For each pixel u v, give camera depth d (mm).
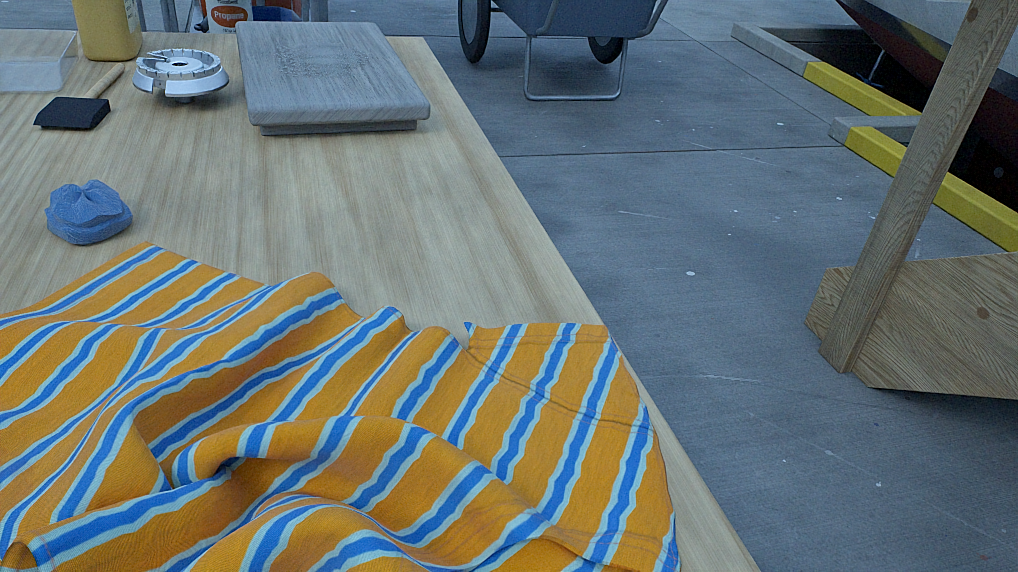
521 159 2669
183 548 317
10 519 312
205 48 931
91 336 422
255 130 740
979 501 1500
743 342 1873
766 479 1491
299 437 339
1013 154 2989
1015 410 1756
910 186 1553
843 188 2744
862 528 1411
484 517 343
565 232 2254
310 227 595
